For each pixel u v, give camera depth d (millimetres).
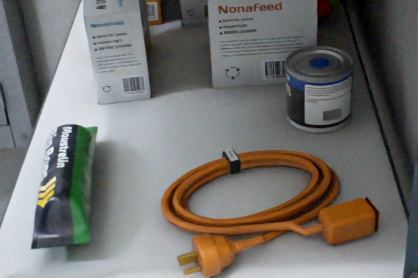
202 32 1076
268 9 890
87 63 1022
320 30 1059
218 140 856
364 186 774
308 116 847
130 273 693
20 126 1310
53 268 704
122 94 929
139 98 935
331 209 703
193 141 858
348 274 676
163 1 1168
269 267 688
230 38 910
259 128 871
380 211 742
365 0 1080
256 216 724
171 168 819
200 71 986
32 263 711
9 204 786
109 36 884
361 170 796
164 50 1039
